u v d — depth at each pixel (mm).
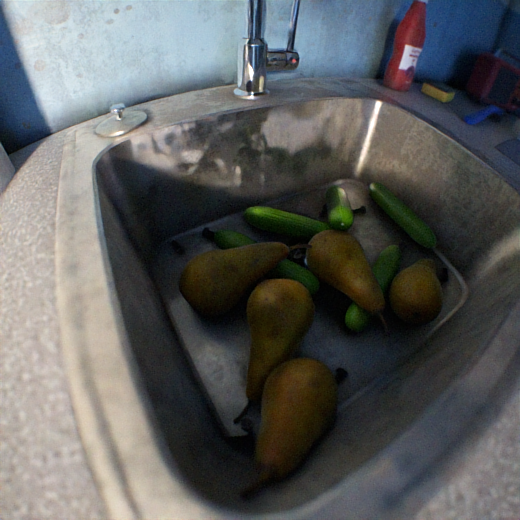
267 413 182
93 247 158
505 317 140
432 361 191
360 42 407
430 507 81
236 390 271
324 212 430
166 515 79
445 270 370
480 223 315
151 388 124
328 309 333
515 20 429
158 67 304
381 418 148
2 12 137
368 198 474
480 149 312
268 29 327
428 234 381
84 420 97
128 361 118
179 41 287
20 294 136
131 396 108
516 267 233
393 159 416
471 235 335
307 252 331
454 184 333
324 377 206
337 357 296
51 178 212
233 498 101
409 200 420
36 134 272
